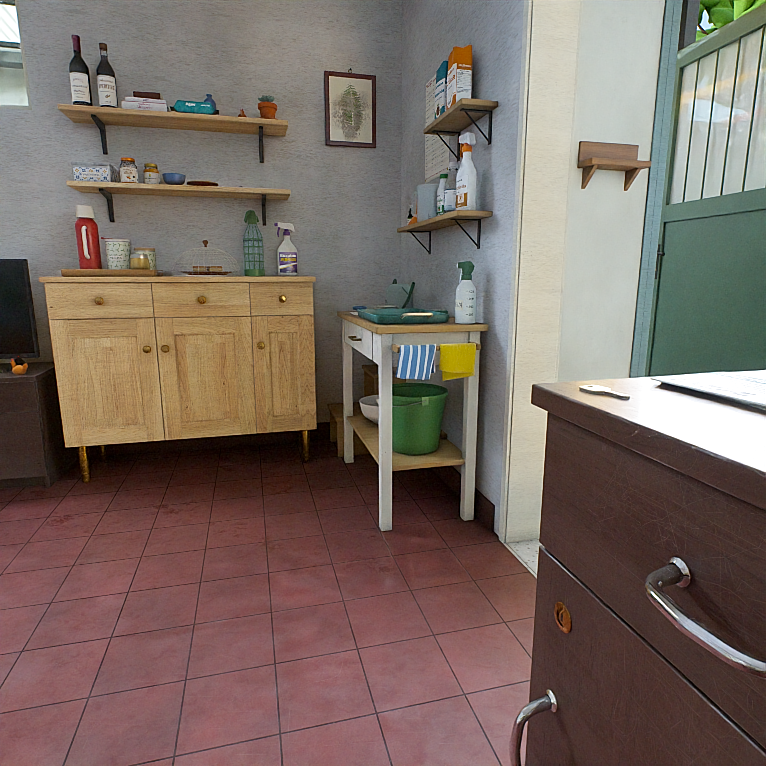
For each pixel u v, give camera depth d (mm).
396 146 2731
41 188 2371
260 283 2309
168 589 1536
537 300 1651
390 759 997
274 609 1444
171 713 1102
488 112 1737
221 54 2448
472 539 1826
